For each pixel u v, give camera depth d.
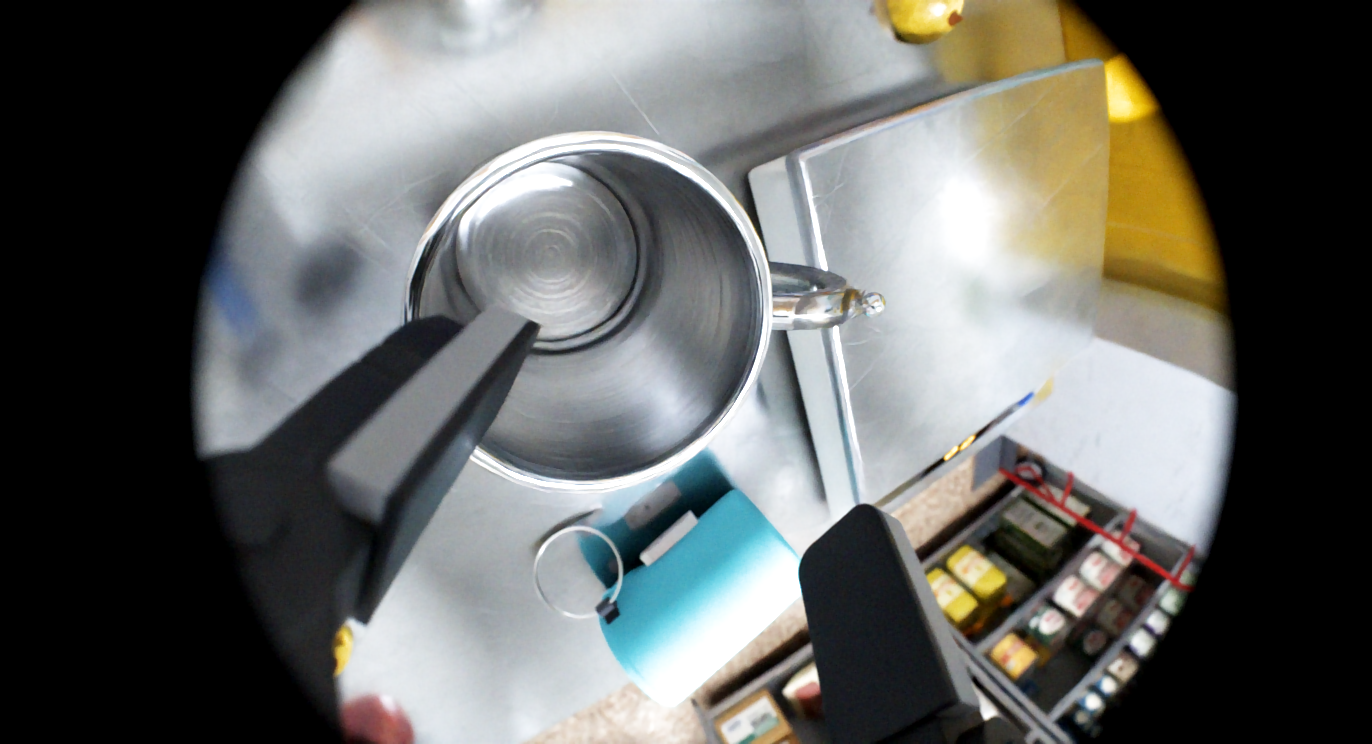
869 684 0.062
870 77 0.251
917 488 0.433
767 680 1.897
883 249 0.208
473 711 0.310
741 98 0.227
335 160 0.166
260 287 0.169
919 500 2.053
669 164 0.090
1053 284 0.280
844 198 0.189
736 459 0.320
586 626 0.322
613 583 0.316
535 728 0.344
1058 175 0.243
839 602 0.076
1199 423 1.104
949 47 0.264
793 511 0.367
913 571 0.070
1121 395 1.331
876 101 0.258
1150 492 1.352
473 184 0.077
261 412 0.186
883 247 0.208
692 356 0.147
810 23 0.225
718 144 0.231
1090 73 0.225
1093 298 0.311
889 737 0.056
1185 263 1.306
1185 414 1.142
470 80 0.176
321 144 0.161
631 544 0.309
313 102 0.153
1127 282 1.507
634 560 0.316
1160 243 1.366
